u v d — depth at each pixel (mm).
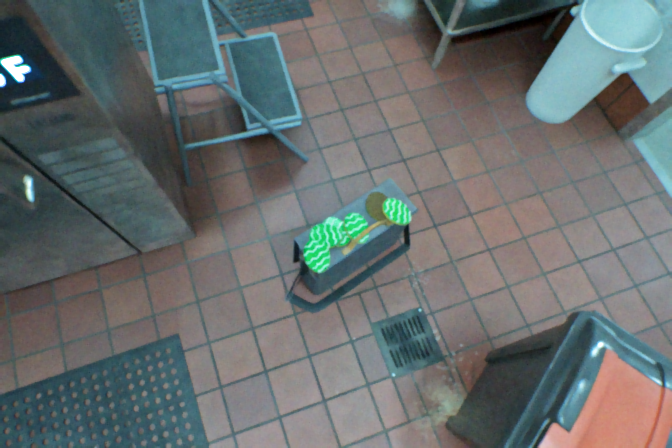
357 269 1262
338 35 1579
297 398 1150
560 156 1444
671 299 1291
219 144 1402
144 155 807
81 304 1209
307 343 1200
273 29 1574
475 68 1555
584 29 1167
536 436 690
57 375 1141
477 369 1197
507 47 1595
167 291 1232
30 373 1142
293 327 1214
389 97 1496
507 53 1585
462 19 1394
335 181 1375
